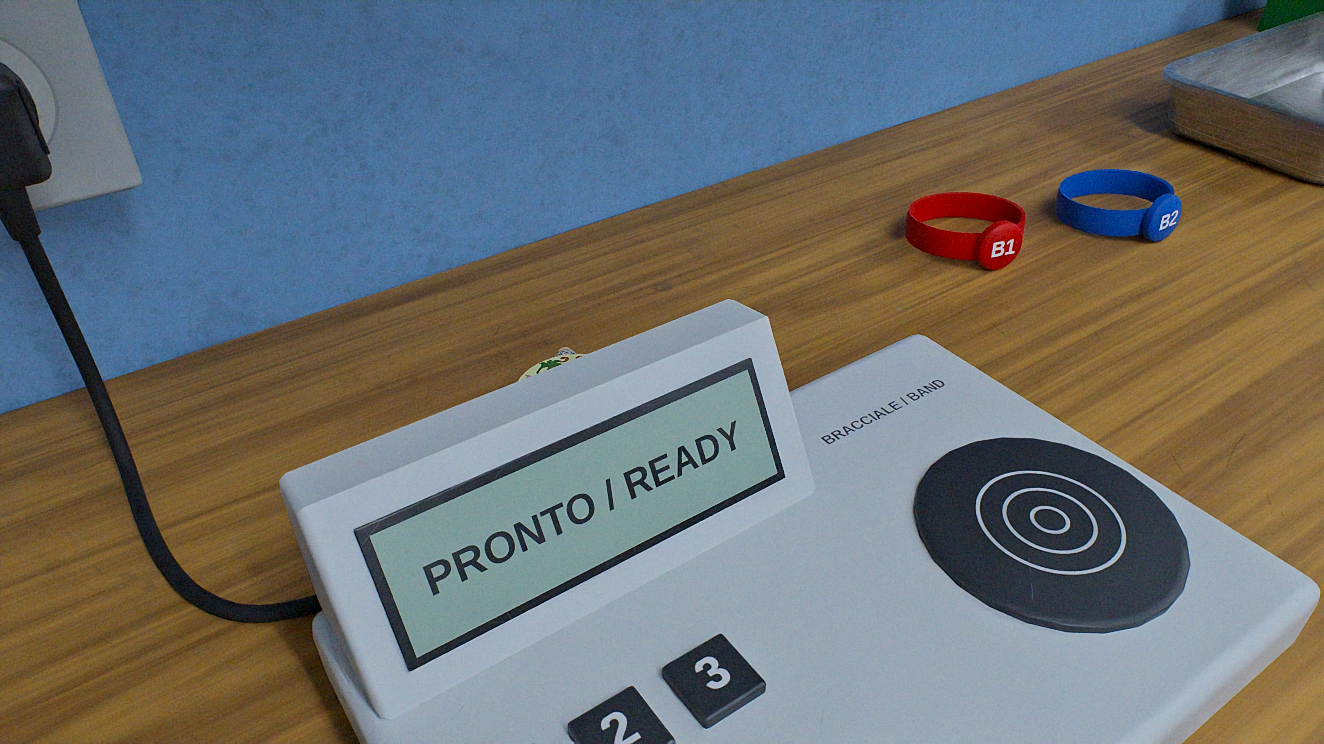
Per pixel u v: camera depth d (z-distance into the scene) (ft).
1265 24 2.616
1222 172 1.940
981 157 2.002
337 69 1.386
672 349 0.969
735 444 0.994
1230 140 1.973
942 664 0.876
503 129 1.591
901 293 1.584
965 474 1.061
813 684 0.860
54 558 1.131
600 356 0.970
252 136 1.365
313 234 1.492
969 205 1.772
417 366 1.429
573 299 1.574
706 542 0.987
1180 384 1.386
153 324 1.418
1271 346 1.460
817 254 1.686
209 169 1.353
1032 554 0.967
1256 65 2.239
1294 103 2.218
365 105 1.436
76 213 1.284
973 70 2.219
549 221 1.739
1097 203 1.835
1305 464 1.250
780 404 1.027
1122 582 0.938
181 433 1.310
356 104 1.428
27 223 1.060
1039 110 2.202
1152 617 0.911
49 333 1.341
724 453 0.987
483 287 1.605
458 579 0.853
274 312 1.520
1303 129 1.843
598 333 1.496
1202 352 1.448
